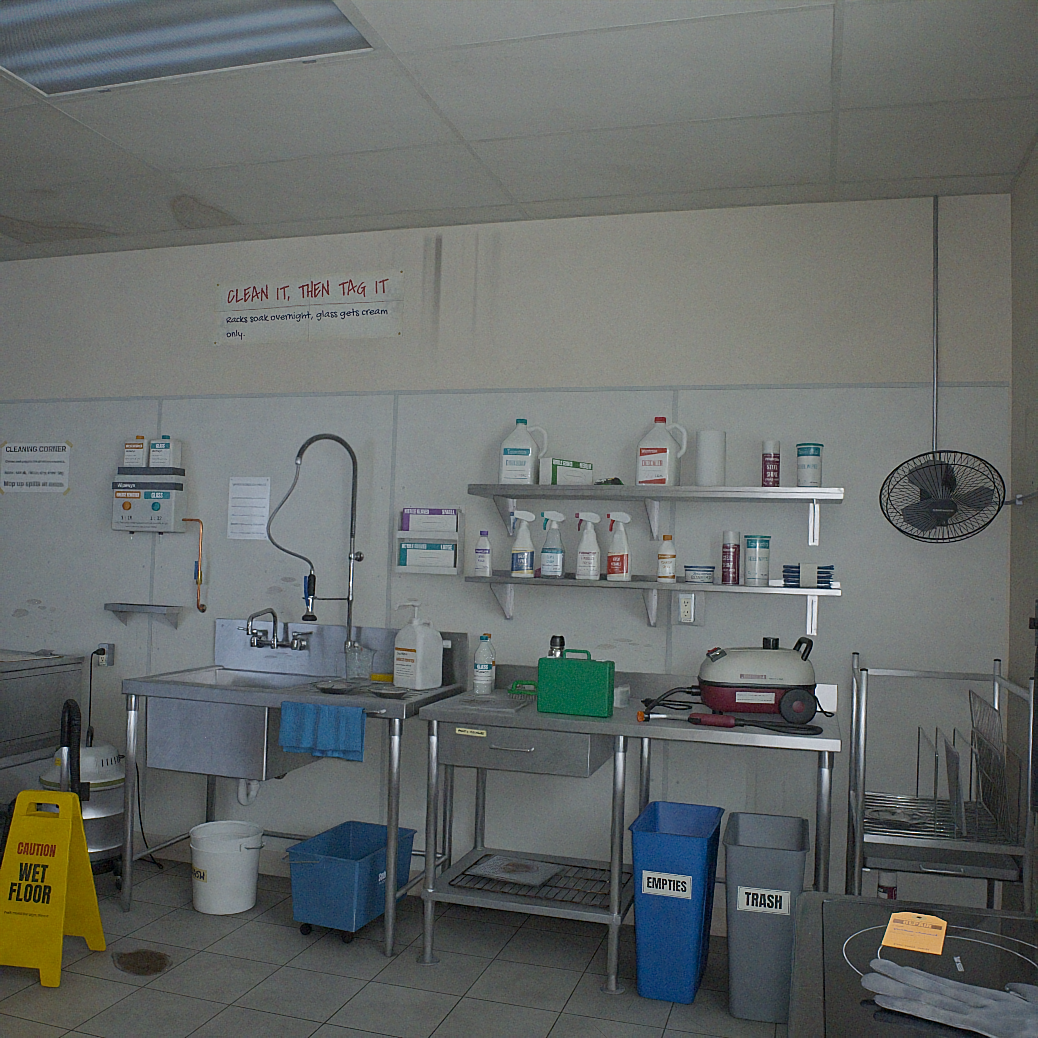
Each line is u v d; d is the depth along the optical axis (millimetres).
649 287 3977
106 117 3224
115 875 4028
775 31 2581
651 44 2676
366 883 3592
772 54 2701
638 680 3883
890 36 2576
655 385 3952
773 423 3812
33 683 4260
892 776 3627
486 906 3385
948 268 3661
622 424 3977
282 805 4319
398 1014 3036
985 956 1009
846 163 3424
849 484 3722
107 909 3811
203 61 2850
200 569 4448
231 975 3266
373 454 4276
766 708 3367
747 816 3466
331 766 4261
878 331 3722
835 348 3763
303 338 4403
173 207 4091
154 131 3331
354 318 4337
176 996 3087
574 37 2653
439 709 3446
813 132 3187
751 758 3773
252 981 3228
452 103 3074
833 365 3763
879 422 3702
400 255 4292
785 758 3738
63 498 4726
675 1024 3024
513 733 3371
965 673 3507
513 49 2728
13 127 3304
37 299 4837
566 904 3361
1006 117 3006
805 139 3243
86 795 3973
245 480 4443
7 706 4117
